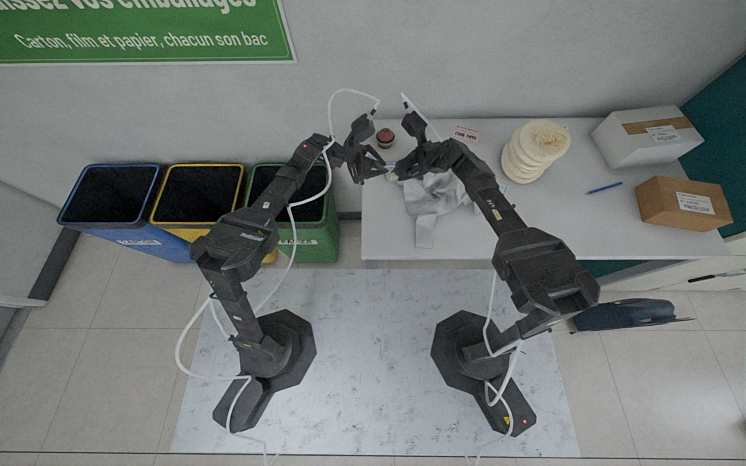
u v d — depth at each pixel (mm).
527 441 628
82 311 1576
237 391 630
